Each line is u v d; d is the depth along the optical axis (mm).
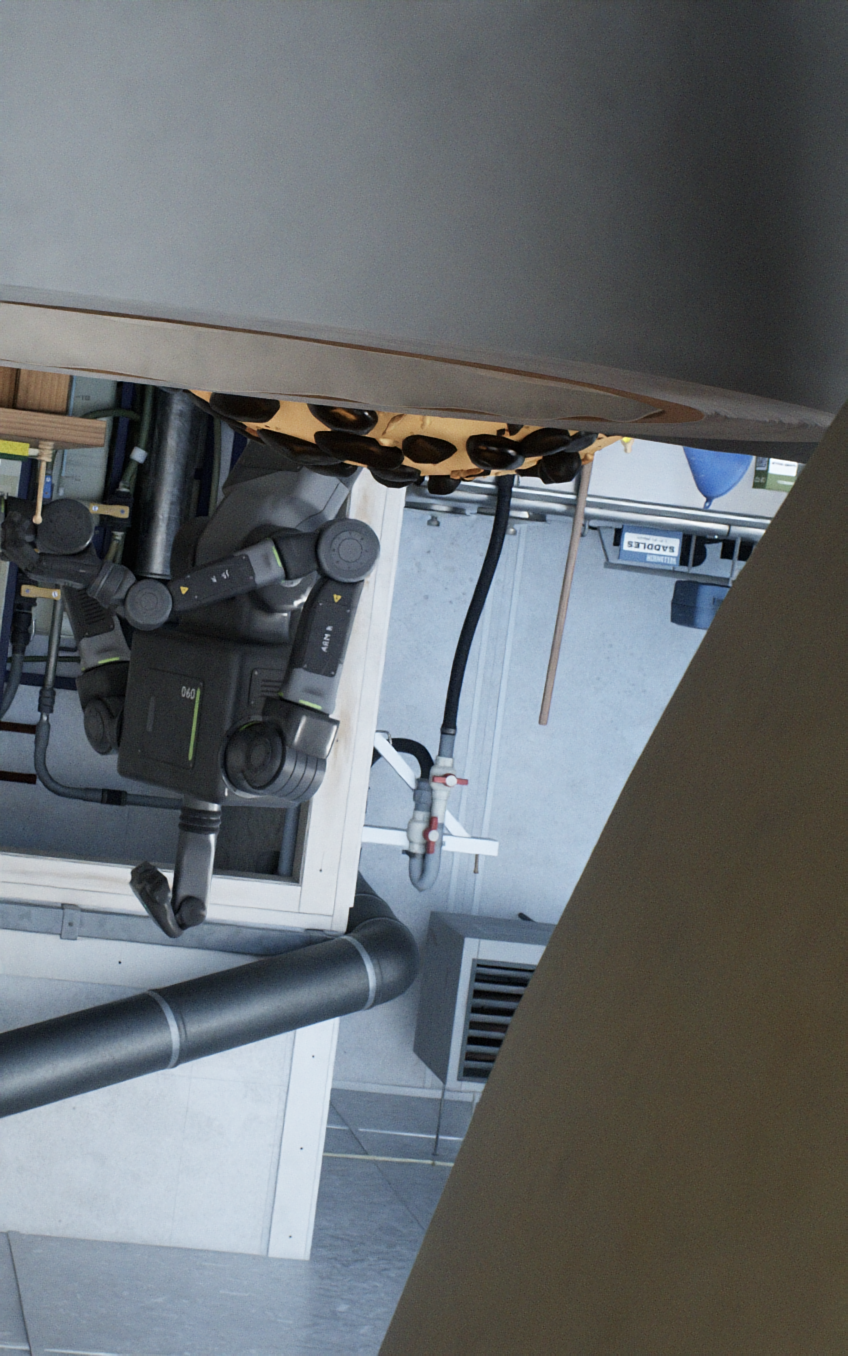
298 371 240
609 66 154
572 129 153
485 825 9210
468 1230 77
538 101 152
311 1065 6995
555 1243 68
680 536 7377
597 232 154
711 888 69
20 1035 6275
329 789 6964
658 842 76
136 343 242
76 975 6903
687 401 179
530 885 9246
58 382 3431
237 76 148
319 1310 6586
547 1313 67
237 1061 6985
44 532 4232
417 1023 8386
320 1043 6996
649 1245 62
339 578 3815
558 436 299
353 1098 9057
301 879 6981
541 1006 82
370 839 7308
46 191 148
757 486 5356
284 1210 7003
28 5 148
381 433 308
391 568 6966
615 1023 71
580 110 153
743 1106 61
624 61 154
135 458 8177
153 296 148
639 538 7393
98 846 9055
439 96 150
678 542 7378
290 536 3820
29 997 6910
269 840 7627
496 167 151
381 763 9163
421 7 149
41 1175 6934
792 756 68
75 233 148
